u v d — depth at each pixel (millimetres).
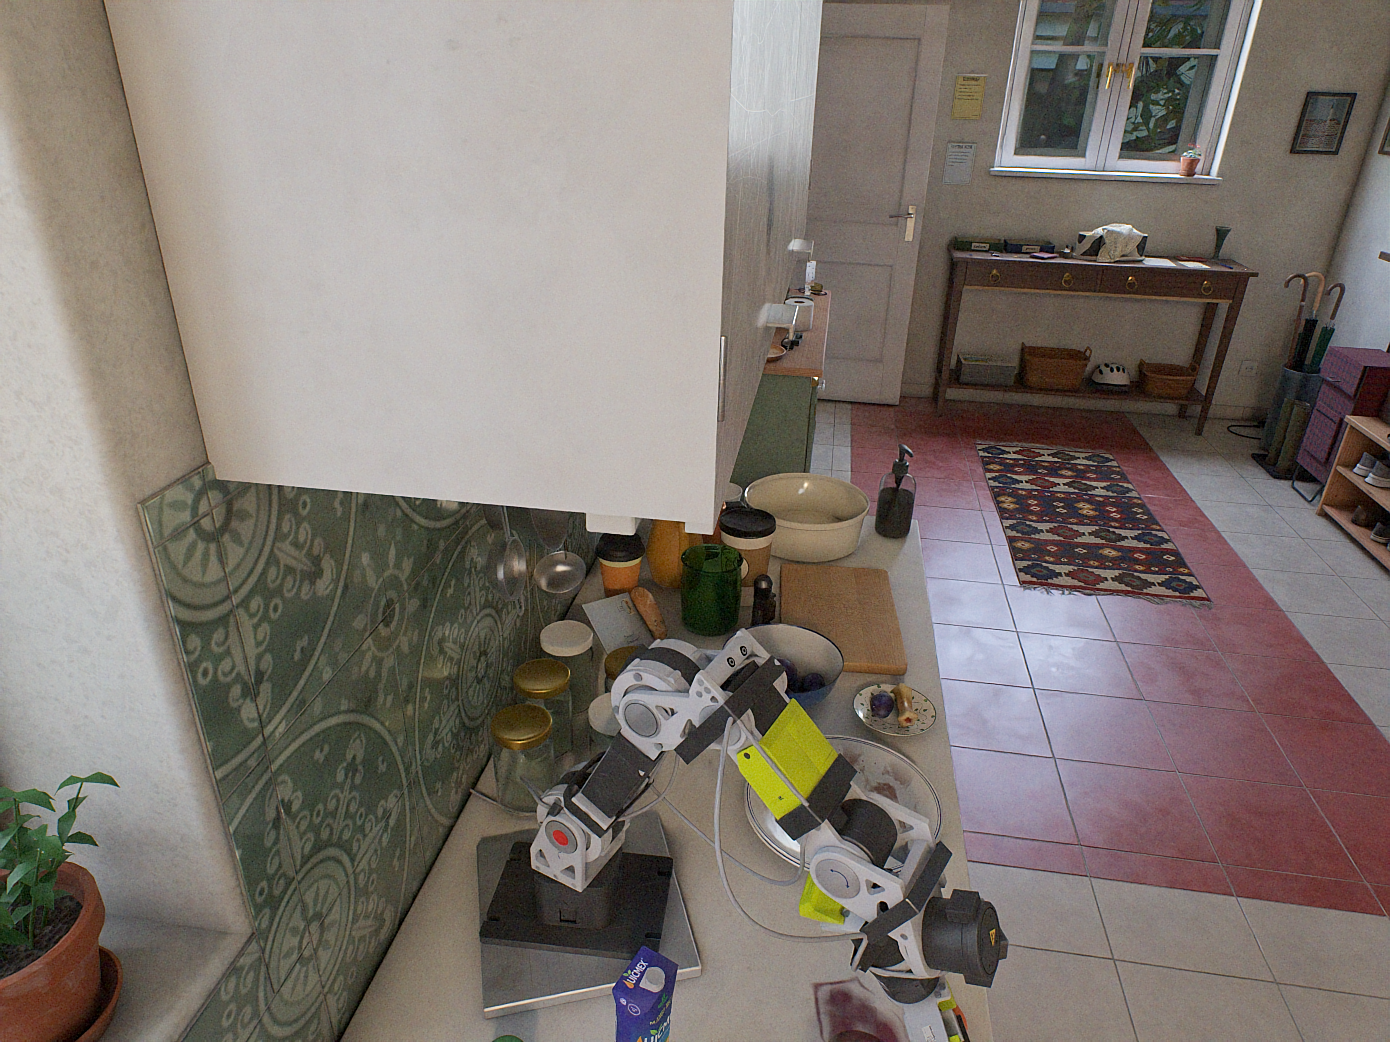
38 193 451
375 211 503
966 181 4893
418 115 477
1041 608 3297
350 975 850
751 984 896
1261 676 2950
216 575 604
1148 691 2862
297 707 717
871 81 4589
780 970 911
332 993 818
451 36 458
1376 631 3214
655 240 487
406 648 906
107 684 583
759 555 1483
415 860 977
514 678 1143
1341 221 4712
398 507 861
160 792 620
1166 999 1899
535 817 1088
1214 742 2648
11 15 426
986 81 4679
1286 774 2532
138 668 573
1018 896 2129
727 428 589
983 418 5132
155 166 511
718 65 446
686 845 1054
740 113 504
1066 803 2410
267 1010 714
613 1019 859
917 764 1189
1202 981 1939
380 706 861
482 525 1084
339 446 571
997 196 4906
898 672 1360
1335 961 1992
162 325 540
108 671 578
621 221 485
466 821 1079
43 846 522
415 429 558
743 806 1113
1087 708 2776
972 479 4346
